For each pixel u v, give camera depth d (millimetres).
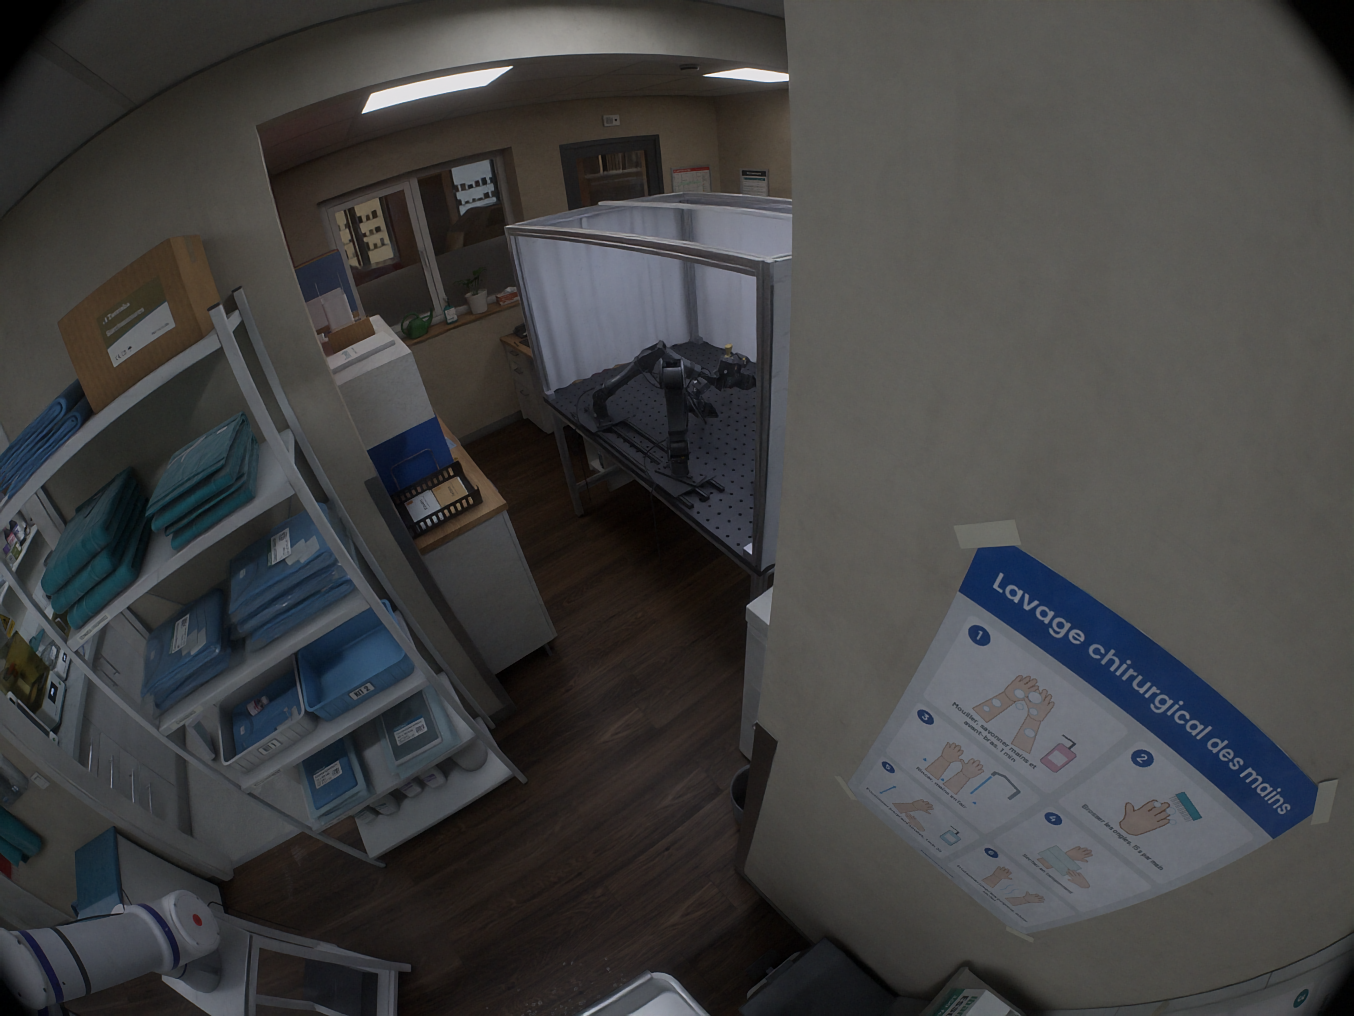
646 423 2159
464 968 1224
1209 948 120
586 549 2789
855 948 878
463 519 1647
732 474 1838
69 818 616
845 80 165
